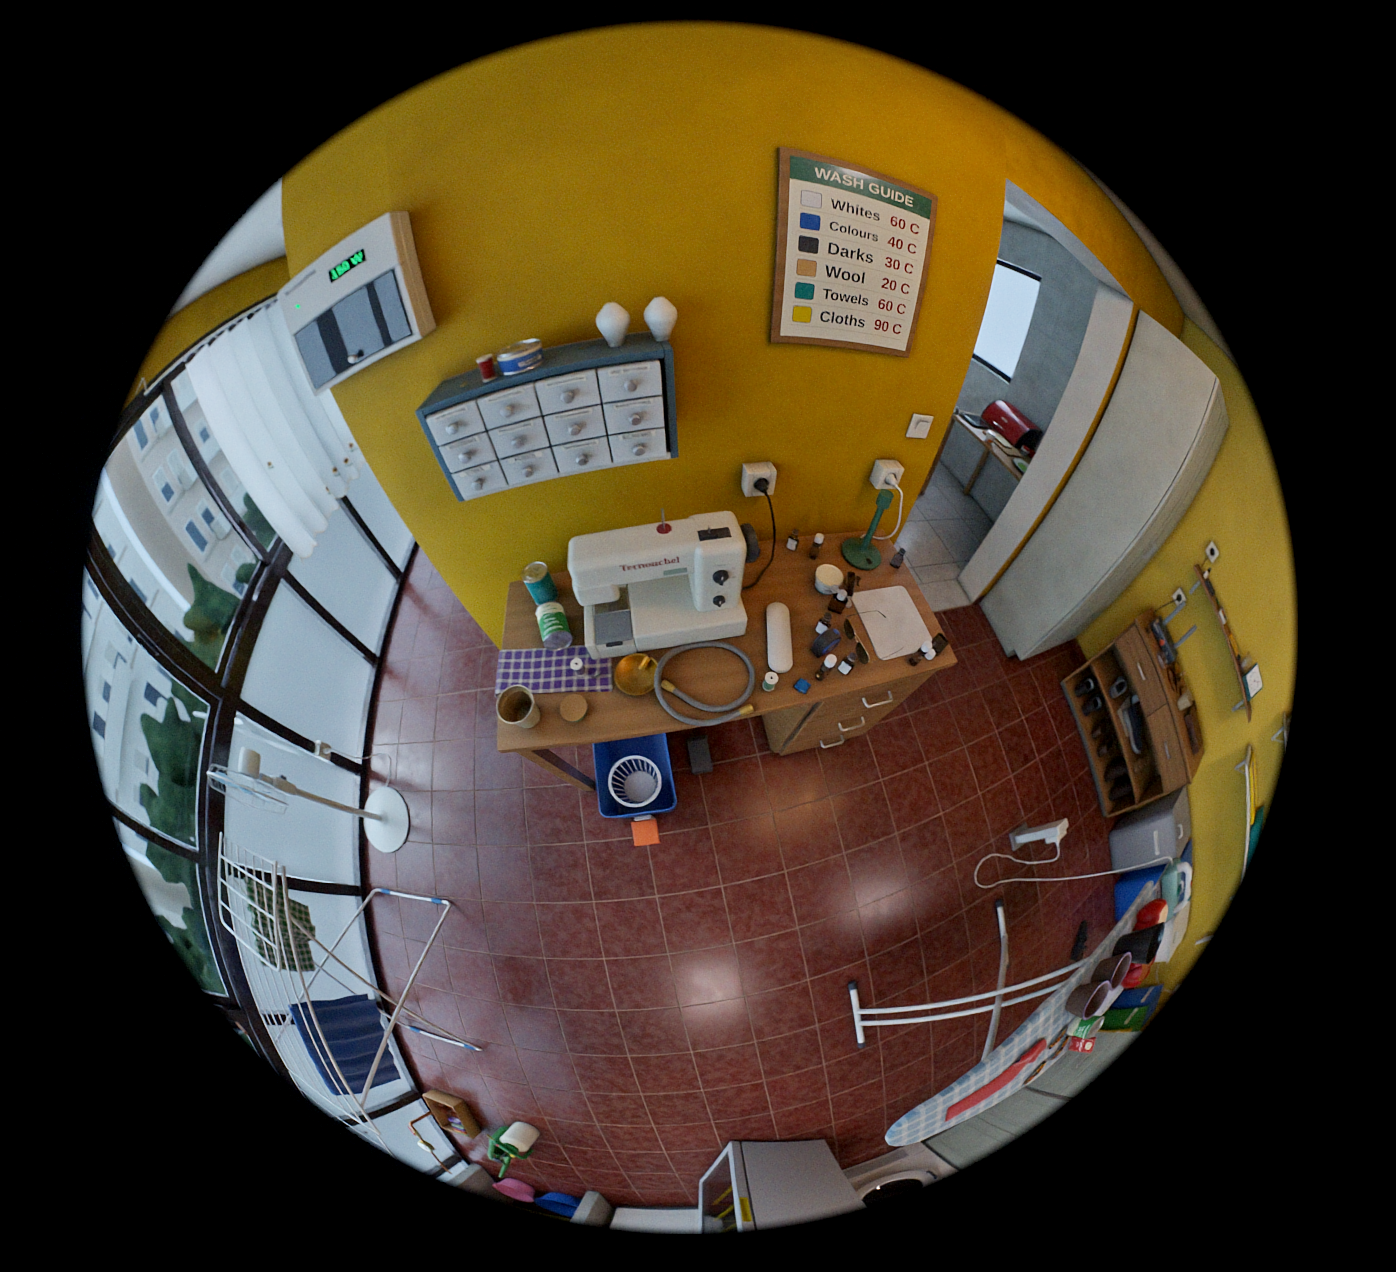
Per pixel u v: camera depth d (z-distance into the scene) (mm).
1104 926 668
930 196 287
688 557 761
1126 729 1062
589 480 910
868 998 904
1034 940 840
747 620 992
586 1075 719
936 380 745
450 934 1059
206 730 489
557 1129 449
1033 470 1235
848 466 995
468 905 1152
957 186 234
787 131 217
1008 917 968
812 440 908
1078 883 927
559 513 977
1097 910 766
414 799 1394
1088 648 1563
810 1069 720
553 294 503
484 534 971
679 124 211
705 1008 953
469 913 1132
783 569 1083
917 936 1034
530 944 1087
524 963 1033
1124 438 656
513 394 521
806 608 1008
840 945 1069
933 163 198
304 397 935
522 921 1142
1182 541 678
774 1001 954
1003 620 1727
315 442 1083
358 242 199
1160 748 726
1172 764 615
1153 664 835
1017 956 823
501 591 1183
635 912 1192
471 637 1882
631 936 1135
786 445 914
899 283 512
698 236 447
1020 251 864
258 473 735
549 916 1165
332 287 245
